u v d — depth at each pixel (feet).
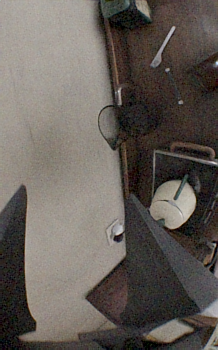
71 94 0.982
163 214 1.066
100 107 1.242
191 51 0.732
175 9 0.549
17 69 0.615
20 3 0.344
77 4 0.630
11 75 0.603
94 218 1.592
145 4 0.596
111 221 1.898
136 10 0.584
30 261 1.014
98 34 0.929
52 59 0.758
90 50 0.948
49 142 0.967
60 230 1.238
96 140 1.317
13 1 0.298
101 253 1.949
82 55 0.917
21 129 0.780
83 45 0.881
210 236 1.349
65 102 0.967
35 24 0.530
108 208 1.756
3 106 0.641
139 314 0.176
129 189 1.760
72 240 1.396
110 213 1.823
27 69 0.664
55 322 1.501
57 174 1.089
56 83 0.858
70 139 1.100
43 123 0.889
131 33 0.951
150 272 0.181
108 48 0.992
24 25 0.482
